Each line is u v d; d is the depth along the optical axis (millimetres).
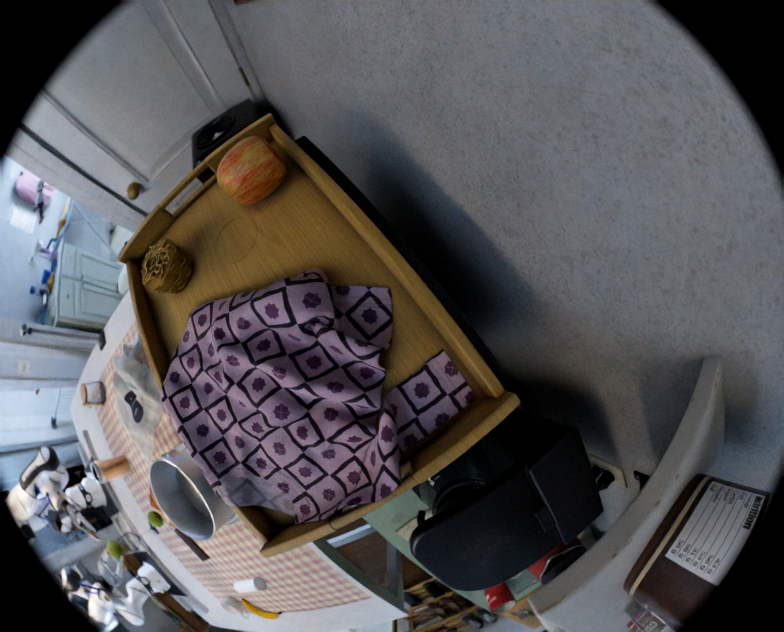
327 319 203
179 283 218
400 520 458
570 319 236
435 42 113
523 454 230
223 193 251
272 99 583
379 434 197
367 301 230
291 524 200
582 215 146
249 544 453
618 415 216
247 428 201
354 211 216
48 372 427
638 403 173
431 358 225
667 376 123
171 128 462
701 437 50
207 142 553
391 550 780
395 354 227
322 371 214
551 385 359
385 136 308
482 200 249
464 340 202
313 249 239
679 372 107
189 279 234
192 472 392
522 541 194
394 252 211
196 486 364
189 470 390
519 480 206
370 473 201
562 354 286
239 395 199
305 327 199
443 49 116
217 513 379
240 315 193
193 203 251
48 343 399
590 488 192
